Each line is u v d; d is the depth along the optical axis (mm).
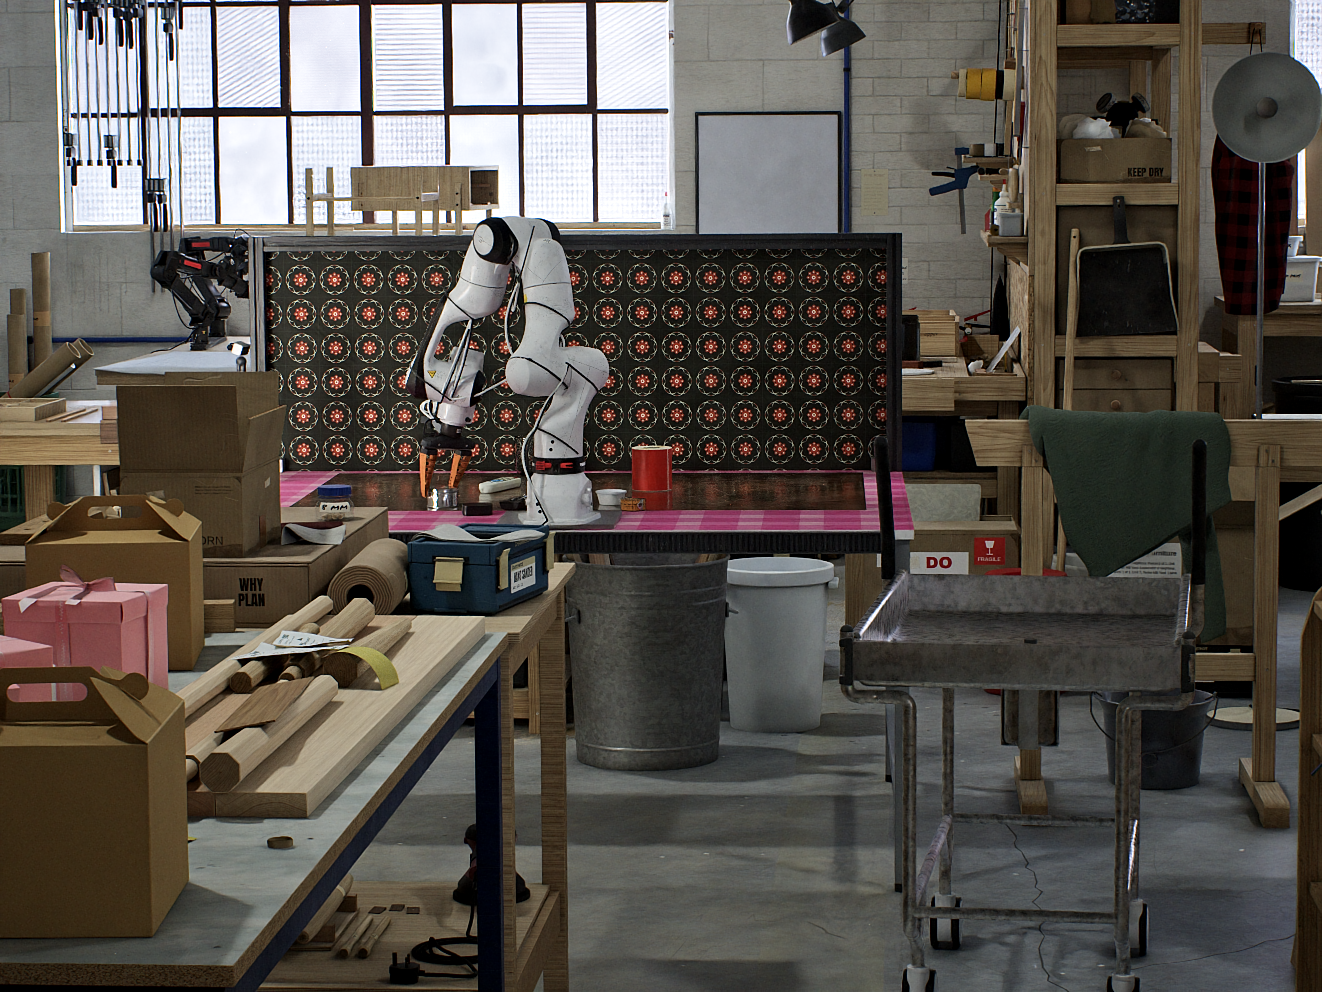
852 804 8158
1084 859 7515
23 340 13062
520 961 5669
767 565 9390
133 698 3350
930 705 9583
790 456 8395
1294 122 9044
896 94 13058
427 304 8399
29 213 13382
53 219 13377
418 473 8379
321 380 8435
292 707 4186
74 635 4512
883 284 8333
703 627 8613
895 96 13060
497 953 5292
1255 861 7482
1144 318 10553
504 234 7225
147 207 13422
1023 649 5781
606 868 7456
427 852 7638
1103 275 10562
